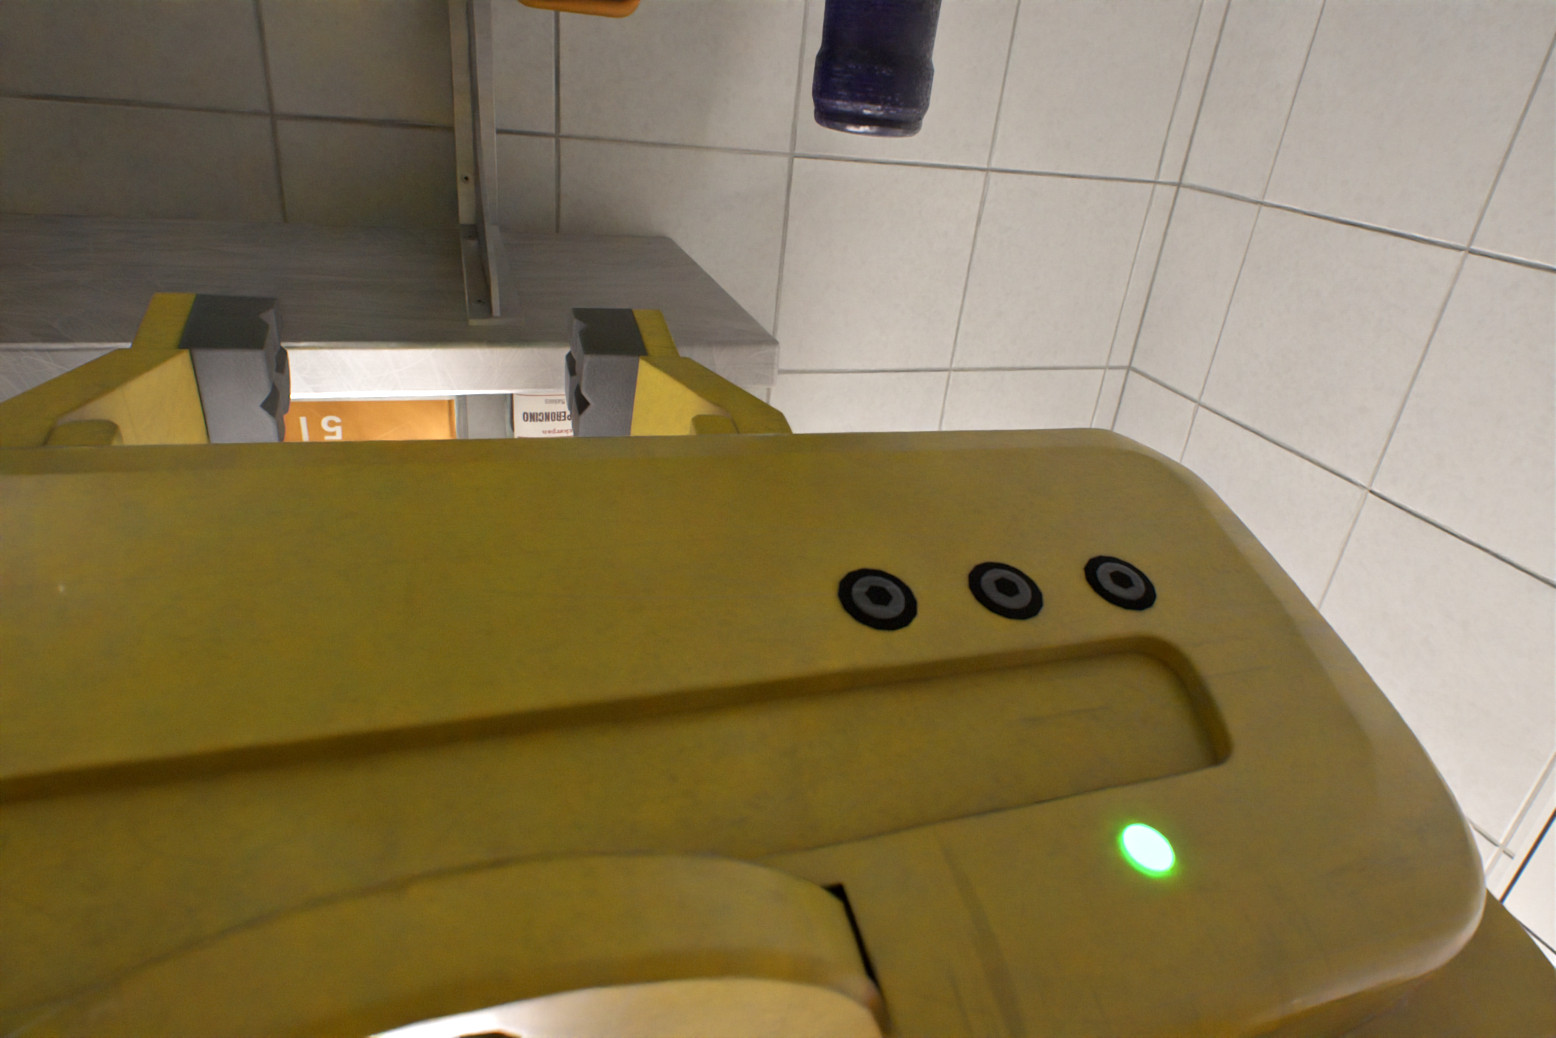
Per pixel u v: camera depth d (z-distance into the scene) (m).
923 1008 0.060
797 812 0.072
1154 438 0.997
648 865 0.051
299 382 0.450
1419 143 0.709
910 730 0.081
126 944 0.055
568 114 0.717
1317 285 0.799
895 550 0.096
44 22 0.587
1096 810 0.076
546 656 0.076
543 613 0.079
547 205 0.742
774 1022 0.057
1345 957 0.071
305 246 0.617
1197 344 0.932
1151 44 0.864
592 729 0.074
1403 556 0.739
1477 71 0.666
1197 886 0.071
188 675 0.067
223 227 0.642
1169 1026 0.064
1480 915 0.079
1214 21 0.876
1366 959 0.071
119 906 0.057
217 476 0.083
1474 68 0.668
